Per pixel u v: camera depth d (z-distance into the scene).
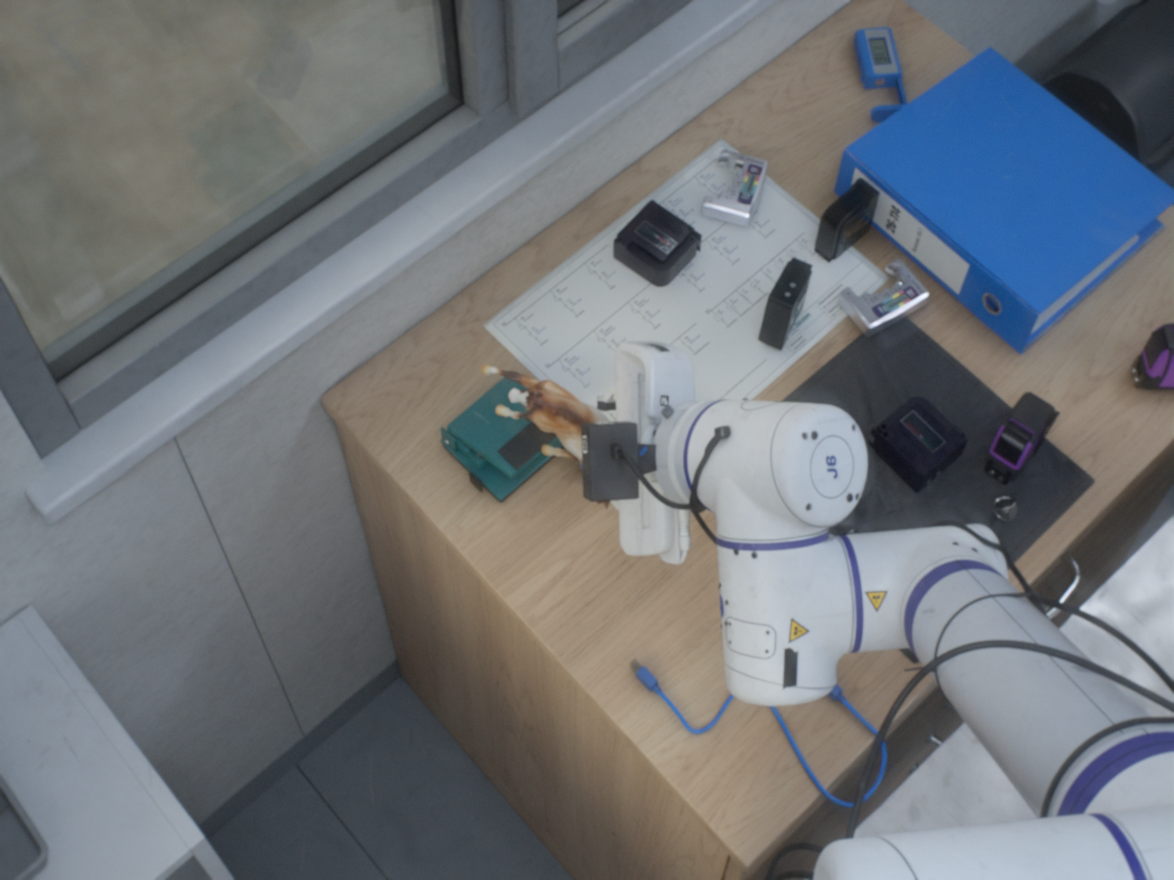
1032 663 1.046
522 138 1.741
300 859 2.367
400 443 1.750
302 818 2.399
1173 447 1.937
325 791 2.421
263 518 1.876
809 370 1.808
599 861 2.123
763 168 1.928
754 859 1.522
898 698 0.991
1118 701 0.972
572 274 1.871
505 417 1.704
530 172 1.736
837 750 1.578
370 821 2.398
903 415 1.732
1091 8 2.844
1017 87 1.950
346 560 2.110
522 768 2.168
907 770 2.144
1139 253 1.900
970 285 1.822
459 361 1.806
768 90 2.024
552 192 1.870
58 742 1.559
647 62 1.801
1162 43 2.574
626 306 1.848
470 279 1.863
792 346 1.823
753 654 1.305
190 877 1.879
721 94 2.020
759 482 1.266
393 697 2.500
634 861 1.951
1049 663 1.038
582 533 1.697
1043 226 1.826
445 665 2.173
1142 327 1.845
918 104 1.921
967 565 1.245
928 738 2.054
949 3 2.362
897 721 1.720
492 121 1.707
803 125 1.995
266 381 1.690
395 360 1.806
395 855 2.372
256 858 2.367
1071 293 1.854
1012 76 1.960
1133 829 0.774
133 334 1.541
